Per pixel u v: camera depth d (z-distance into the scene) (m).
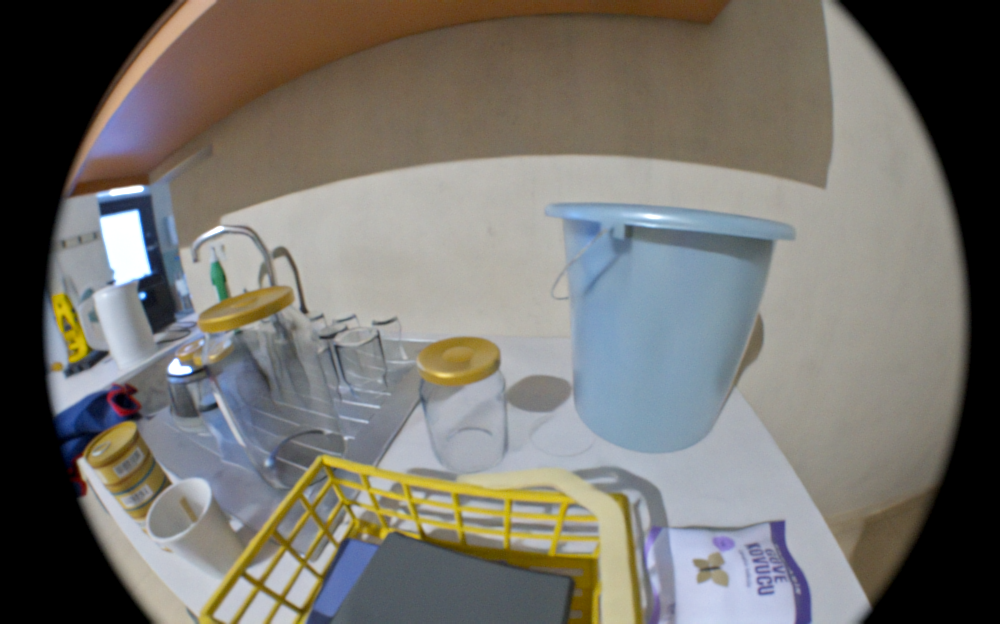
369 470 0.225
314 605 0.152
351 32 0.390
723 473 0.284
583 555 0.220
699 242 0.214
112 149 0.378
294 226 0.661
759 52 0.349
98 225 1.133
